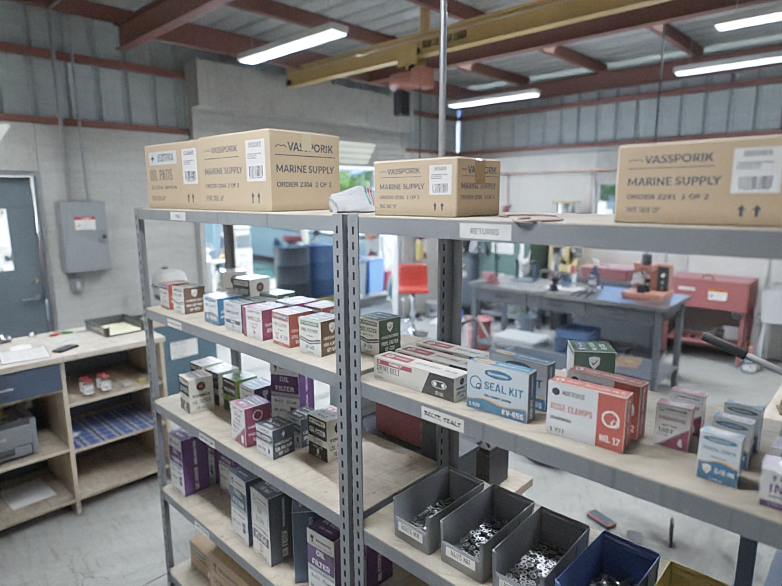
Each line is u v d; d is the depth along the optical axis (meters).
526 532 1.318
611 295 5.013
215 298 1.958
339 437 1.471
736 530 0.819
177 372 4.767
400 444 2.012
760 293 5.946
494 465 2.227
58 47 4.515
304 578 1.847
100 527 3.027
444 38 1.645
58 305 4.660
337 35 3.817
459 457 1.913
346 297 1.387
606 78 6.697
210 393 2.272
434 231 1.147
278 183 1.664
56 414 3.175
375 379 1.394
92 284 4.838
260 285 2.137
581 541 1.251
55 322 4.655
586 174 7.107
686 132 6.296
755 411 0.977
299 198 1.734
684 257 6.426
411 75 4.465
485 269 7.696
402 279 7.209
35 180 4.426
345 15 4.952
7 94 4.280
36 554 2.803
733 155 0.794
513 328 7.432
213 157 1.823
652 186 0.881
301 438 1.919
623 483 0.933
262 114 5.724
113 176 4.857
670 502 0.882
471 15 4.699
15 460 2.939
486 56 5.162
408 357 1.381
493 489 1.470
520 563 1.283
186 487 2.378
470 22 4.104
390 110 6.965
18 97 4.335
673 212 0.863
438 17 4.960
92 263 4.708
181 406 2.296
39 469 3.474
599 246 0.906
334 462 1.823
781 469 0.811
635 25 4.178
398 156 7.419
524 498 1.412
